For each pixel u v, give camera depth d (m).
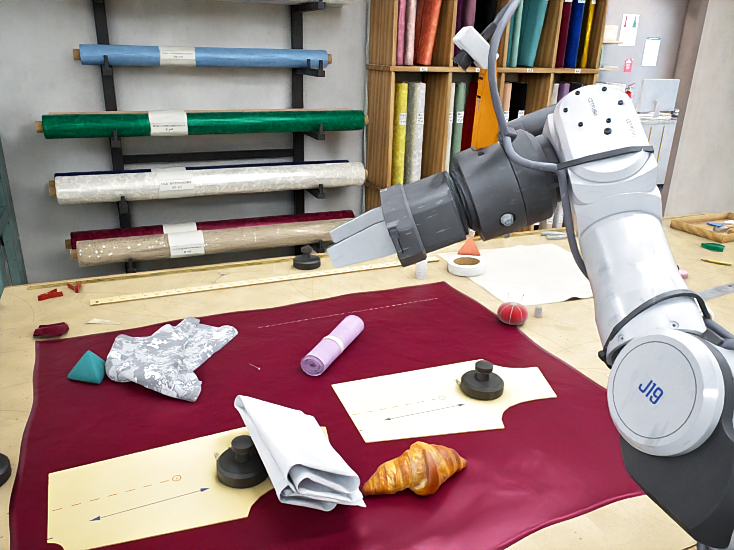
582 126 0.503
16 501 0.786
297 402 1.021
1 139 2.755
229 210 3.273
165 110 2.840
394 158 3.266
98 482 0.822
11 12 2.609
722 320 1.382
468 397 1.046
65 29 2.705
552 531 0.762
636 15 8.590
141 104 2.928
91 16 2.726
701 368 0.343
